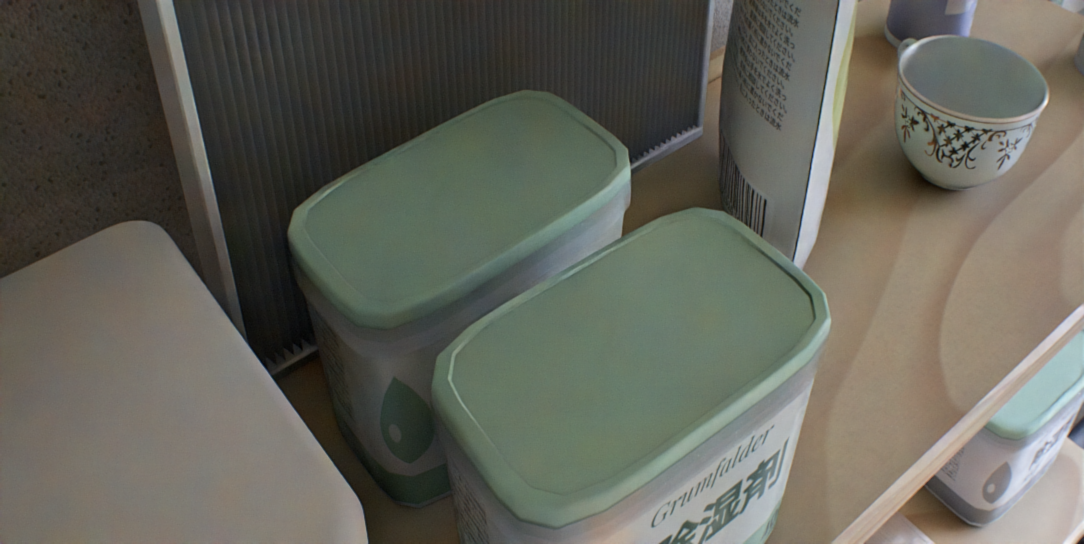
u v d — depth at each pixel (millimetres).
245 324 461
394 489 422
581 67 538
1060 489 825
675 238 388
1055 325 503
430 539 418
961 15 675
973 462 768
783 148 484
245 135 423
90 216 475
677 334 351
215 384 335
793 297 363
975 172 556
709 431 323
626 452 314
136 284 371
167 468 310
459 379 337
